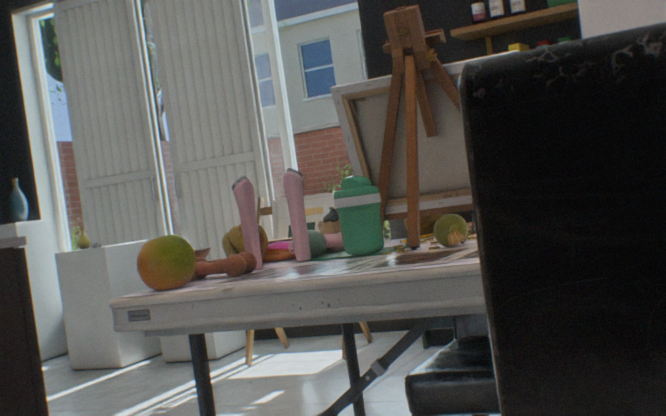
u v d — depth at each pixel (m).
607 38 0.703
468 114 0.745
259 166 5.589
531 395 0.775
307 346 5.138
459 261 1.239
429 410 1.739
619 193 0.704
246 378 4.423
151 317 1.419
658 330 0.714
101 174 6.140
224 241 1.761
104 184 6.131
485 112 0.739
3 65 6.437
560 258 0.735
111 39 6.040
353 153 1.881
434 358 1.873
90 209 6.203
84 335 5.386
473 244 1.526
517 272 0.754
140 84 5.944
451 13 4.970
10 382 1.344
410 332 1.630
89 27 6.104
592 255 0.723
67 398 4.570
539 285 0.748
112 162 6.106
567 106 0.709
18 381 1.349
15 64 6.387
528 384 0.774
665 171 0.686
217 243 5.783
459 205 1.848
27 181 6.411
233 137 5.659
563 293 0.741
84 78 6.166
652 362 0.722
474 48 4.927
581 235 0.724
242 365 4.812
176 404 4.036
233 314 1.351
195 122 5.782
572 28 4.692
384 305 1.241
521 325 0.764
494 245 0.759
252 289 1.331
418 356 4.362
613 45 0.695
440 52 5.013
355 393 1.682
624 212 0.705
